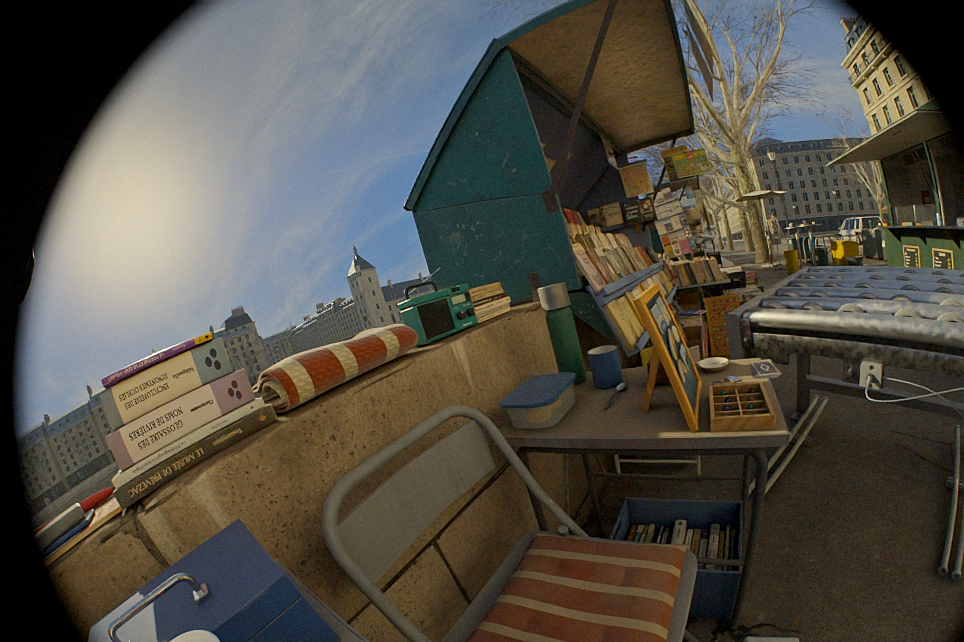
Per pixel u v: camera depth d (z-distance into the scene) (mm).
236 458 371
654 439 572
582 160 2138
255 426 433
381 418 596
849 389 1161
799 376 1399
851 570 637
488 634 453
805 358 1334
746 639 472
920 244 2417
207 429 371
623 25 814
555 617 455
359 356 586
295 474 447
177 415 339
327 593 456
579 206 2814
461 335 840
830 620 547
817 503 939
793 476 1121
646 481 1458
